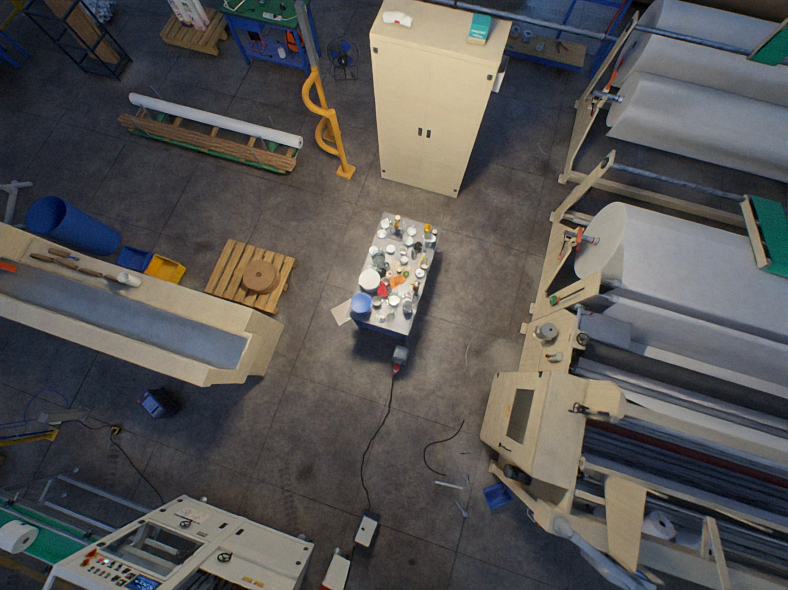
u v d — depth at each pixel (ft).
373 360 13.016
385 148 12.975
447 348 13.104
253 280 12.778
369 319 10.581
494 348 13.087
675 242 9.683
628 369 9.640
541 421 7.652
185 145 14.952
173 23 16.869
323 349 13.139
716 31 12.824
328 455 12.179
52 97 16.359
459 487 11.873
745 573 6.811
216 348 9.638
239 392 12.761
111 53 15.943
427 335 13.239
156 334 9.822
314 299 13.649
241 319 10.116
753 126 11.586
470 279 13.799
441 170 13.202
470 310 13.474
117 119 15.979
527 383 9.048
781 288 9.235
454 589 11.106
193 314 10.169
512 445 8.769
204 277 13.930
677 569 6.836
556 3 17.577
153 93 16.343
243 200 14.811
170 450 12.265
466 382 12.776
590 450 9.236
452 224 14.425
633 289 9.141
